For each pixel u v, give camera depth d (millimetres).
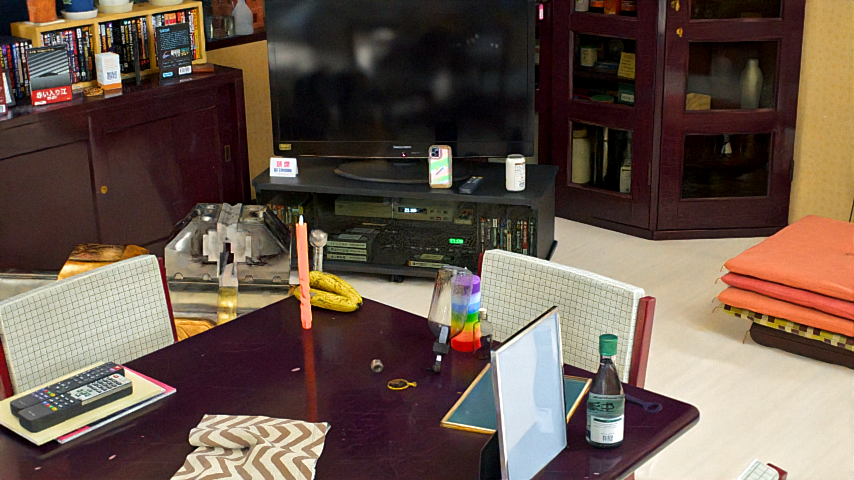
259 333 2550
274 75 4304
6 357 2540
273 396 2275
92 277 2680
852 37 4410
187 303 3419
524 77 4239
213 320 3432
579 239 4777
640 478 3077
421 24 4206
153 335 2795
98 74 4171
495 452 1956
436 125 4322
